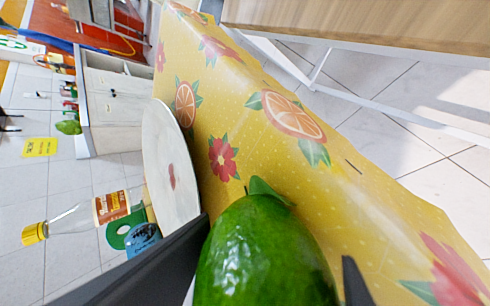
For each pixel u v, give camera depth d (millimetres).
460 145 441
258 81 94
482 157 418
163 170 218
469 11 82
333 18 126
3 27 1500
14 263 696
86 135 1010
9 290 647
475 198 434
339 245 60
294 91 789
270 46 312
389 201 62
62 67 1278
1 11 1702
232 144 101
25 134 1049
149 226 302
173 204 203
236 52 123
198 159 142
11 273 675
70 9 1681
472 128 423
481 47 81
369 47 130
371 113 576
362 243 54
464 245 64
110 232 374
